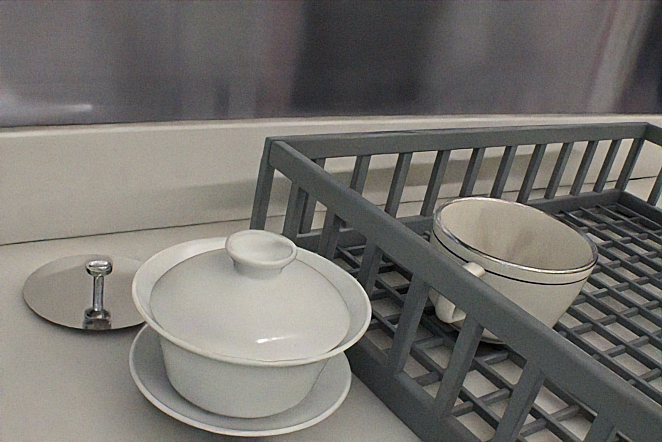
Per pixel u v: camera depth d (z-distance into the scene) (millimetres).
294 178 394
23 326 359
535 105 629
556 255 426
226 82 460
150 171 454
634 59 672
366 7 485
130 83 426
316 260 348
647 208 634
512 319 275
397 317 415
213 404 296
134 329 374
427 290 321
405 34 514
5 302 375
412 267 321
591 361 251
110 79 418
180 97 449
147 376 313
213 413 308
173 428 312
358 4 481
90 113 423
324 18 473
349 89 514
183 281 297
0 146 394
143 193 459
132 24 408
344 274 338
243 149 483
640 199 642
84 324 362
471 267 360
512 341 276
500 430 287
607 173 631
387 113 544
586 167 606
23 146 402
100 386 328
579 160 691
